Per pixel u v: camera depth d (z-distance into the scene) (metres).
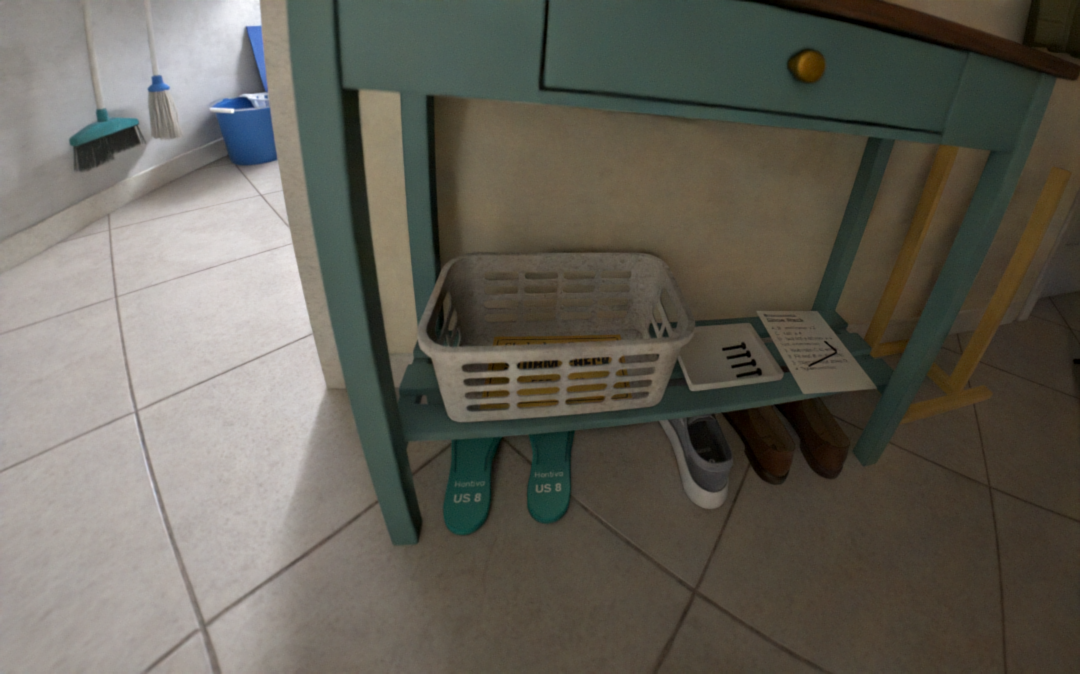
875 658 0.400
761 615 0.455
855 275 0.920
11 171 0.691
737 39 0.345
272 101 0.507
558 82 0.323
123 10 1.004
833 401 0.834
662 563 0.510
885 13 0.350
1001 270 1.085
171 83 1.260
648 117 0.662
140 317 0.706
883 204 0.861
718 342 0.697
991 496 0.626
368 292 0.352
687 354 0.659
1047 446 0.731
